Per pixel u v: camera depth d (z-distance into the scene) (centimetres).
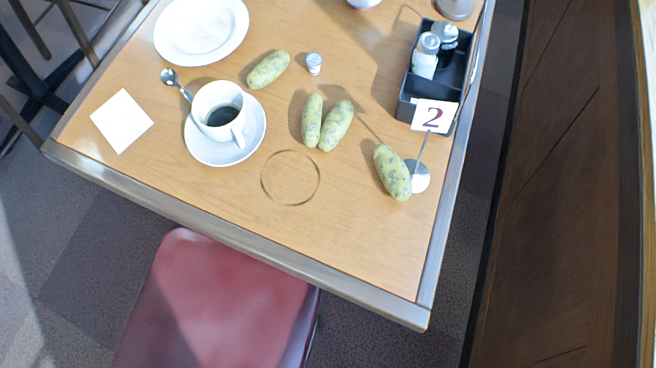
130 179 63.9
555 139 98.0
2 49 135.3
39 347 121.7
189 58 73.1
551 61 121.3
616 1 78.8
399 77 74.2
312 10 81.8
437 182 64.6
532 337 76.9
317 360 123.2
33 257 135.2
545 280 79.9
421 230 60.9
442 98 70.1
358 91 72.6
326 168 65.4
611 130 68.3
